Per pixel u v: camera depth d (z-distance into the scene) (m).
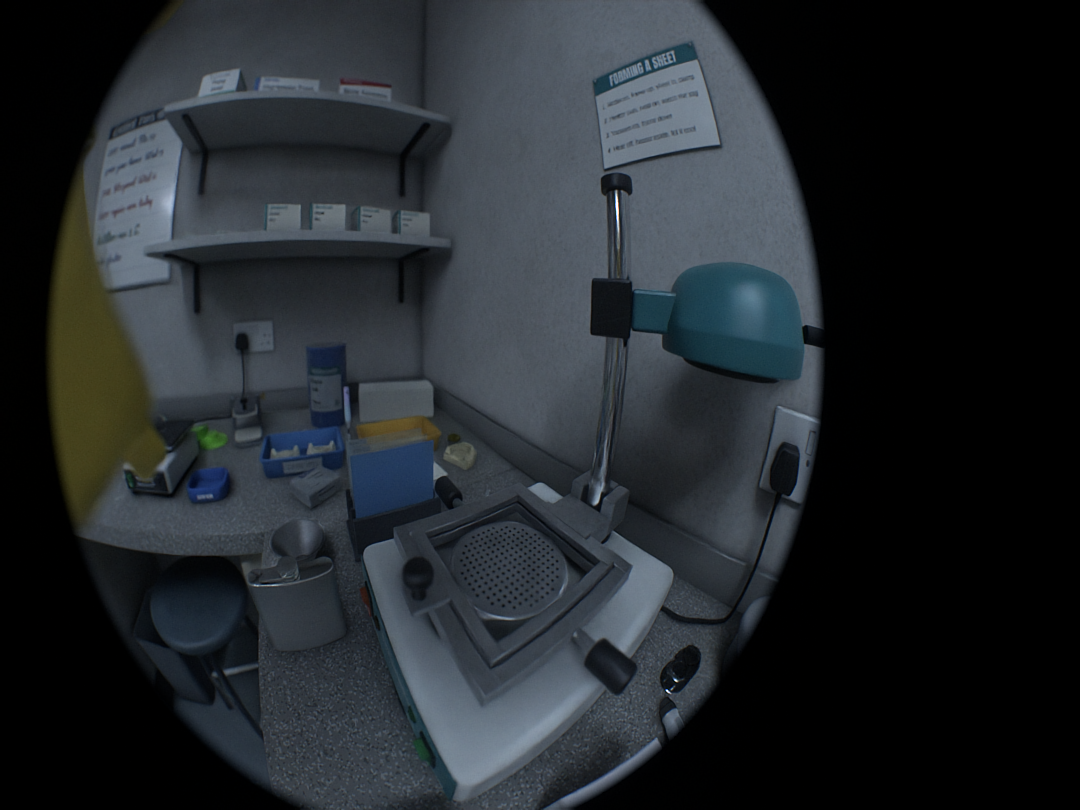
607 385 0.246
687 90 0.206
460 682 0.140
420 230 0.850
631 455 0.369
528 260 0.570
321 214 0.714
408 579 0.162
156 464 0.073
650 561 0.205
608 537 0.249
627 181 0.209
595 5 0.291
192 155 0.650
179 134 0.519
